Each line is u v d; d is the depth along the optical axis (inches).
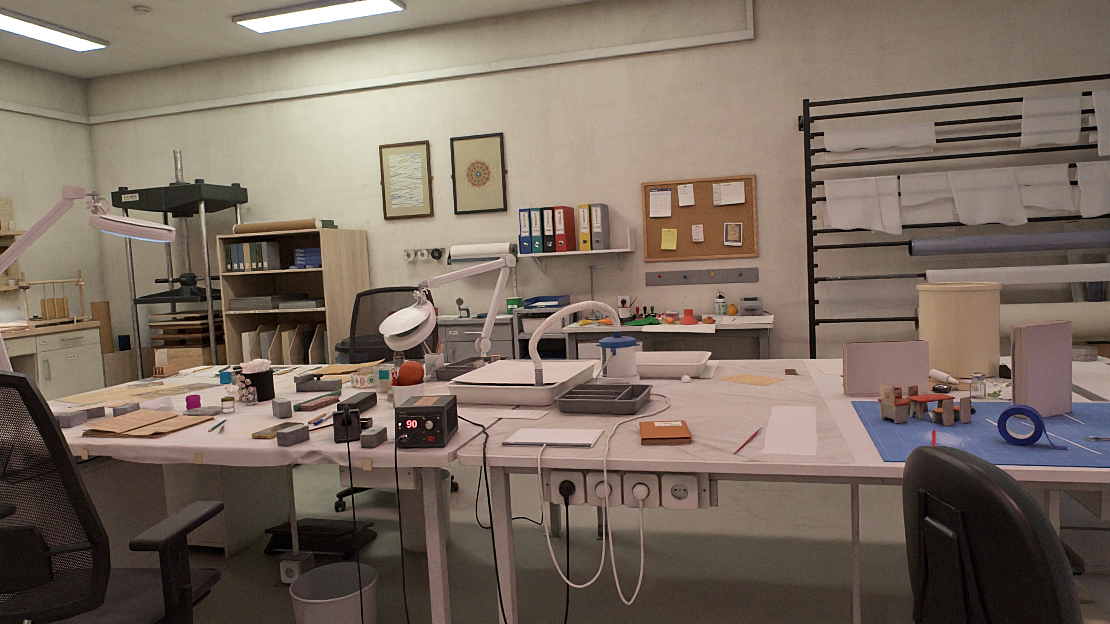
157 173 239.57
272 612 99.44
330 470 167.07
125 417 89.76
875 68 179.11
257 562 116.71
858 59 179.97
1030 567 38.53
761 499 133.43
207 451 76.99
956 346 91.66
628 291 200.60
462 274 121.51
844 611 91.61
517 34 202.74
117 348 238.66
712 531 119.79
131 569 72.55
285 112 224.62
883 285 182.95
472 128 208.68
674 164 194.28
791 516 124.37
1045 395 70.33
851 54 180.30
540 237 193.90
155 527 61.43
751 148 188.65
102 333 222.76
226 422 88.90
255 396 100.88
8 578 54.89
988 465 42.61
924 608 49.61
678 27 190.92
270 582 109.02
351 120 218.78
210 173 233.95
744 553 110.58
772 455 63.29
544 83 201.88
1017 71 170.88
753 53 186.48
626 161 197.66
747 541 114.98
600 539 118.89
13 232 209.46
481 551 116.69
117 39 204.83
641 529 65.17
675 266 196.56
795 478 63.33
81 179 241.93
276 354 208.36
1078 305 158.08
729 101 189.10
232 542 120.17
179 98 234.72
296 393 106.59
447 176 212.01
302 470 168.22
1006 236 161.33
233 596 104.90
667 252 196.38
